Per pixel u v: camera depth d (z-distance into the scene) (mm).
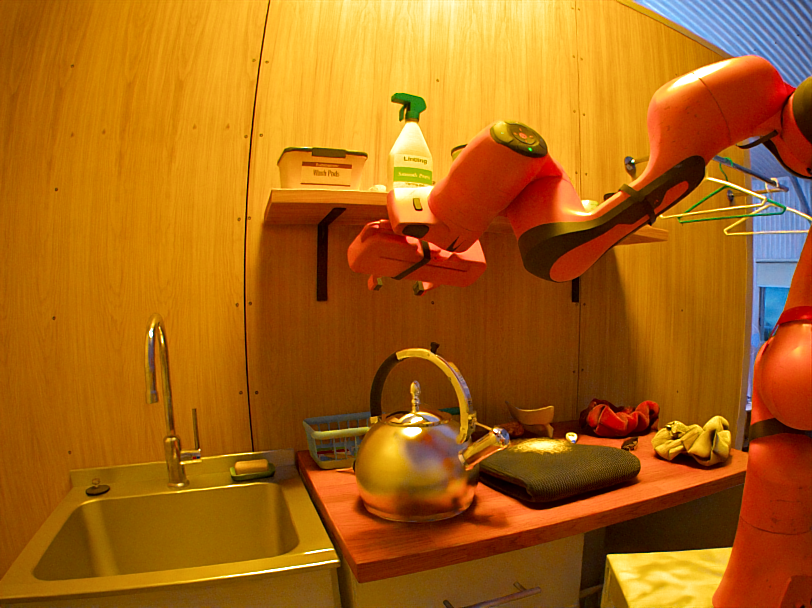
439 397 1316
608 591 807
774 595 566
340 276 1137
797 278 536
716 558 797
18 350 786
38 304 796
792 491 553
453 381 778
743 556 608
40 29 631
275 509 1019
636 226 582
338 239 1117
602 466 921
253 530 1014
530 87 1268
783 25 2808
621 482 974
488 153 519
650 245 1575
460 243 626
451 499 782
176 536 930
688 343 1737
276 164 1008
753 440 622
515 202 602
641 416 1324
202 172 930
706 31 3230
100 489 871
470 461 784
